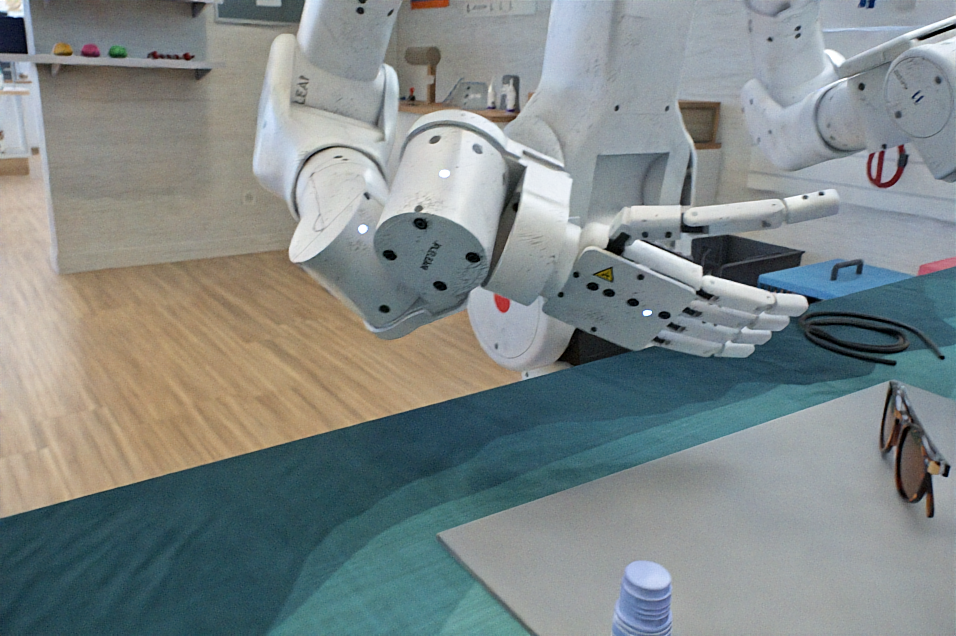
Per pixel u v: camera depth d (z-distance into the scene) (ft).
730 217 1.476
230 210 14.856
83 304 11.737
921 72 2.169
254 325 11.100
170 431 7.841
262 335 10.706
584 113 2.430
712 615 1.317
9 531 1.496
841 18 8.525
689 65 10.299
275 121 2.267
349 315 11.713
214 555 1.447
